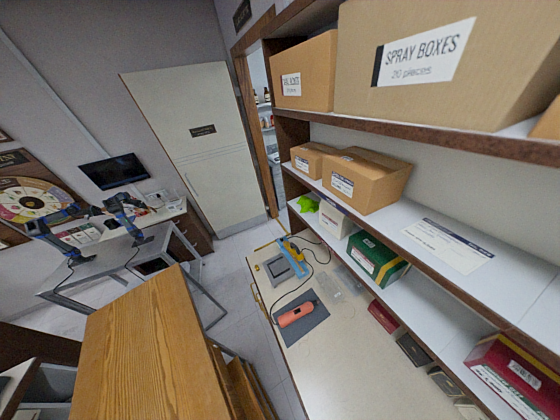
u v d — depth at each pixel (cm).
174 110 153.6
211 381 64.1
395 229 44.4
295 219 120.3
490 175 35.6
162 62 146.6
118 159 162.6
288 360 72.2
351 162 51.0
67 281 129.2
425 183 47.6
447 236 40.5
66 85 129.8
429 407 57.7
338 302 87.7
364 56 31.9
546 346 24.0
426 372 64.2
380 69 30.2
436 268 34.9
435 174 44.5
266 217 274.5
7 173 138.3
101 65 132.5
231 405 62.1
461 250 37.2
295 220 120.9
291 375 68.5
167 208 194.2
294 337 78.1
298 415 115.2
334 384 64.9
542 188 30.4
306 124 84.4
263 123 250.1
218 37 154.4
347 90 38.2
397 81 28.4
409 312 51.5
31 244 170.8
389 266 52.7
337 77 39.4
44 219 123.5
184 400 61.1
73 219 174.7
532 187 31.3
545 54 16.3
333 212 71.9
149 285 101.4
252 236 257.7
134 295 97.5
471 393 37.8
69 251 134.7
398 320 51.2
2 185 138.8
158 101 146.0
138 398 63.1
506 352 36.5
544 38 16.0
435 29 22.2
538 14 15.8
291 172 80.5
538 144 17.9
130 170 171.5
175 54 147.6
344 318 81.7
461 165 39.1
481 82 20.4
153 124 153.2
